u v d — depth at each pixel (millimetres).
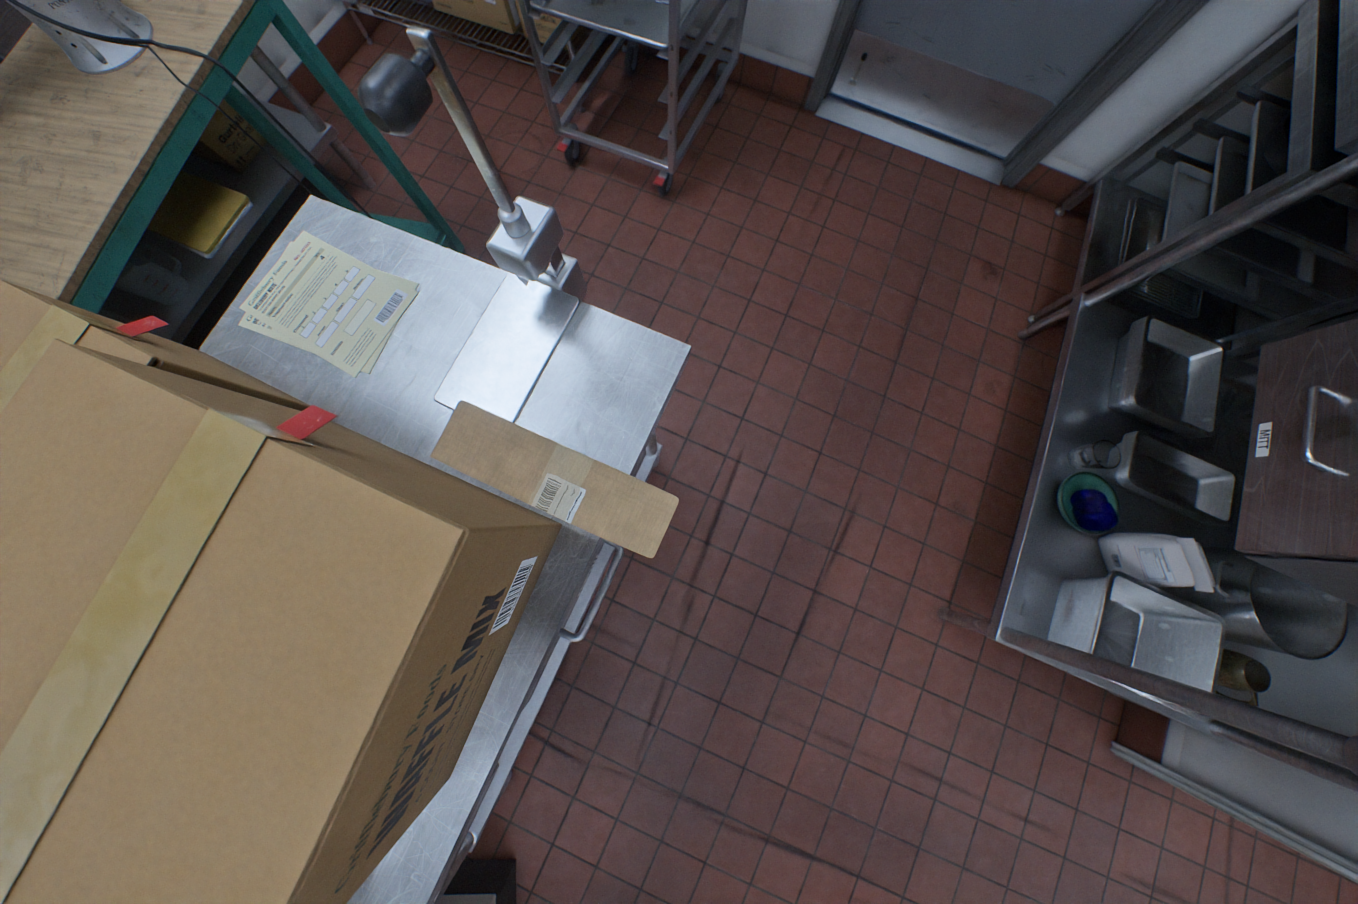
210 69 665
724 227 1548
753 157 1617
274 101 1559
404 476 310
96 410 236
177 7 678
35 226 585
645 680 1233
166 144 637
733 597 1282
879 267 1515
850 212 1565
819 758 1187
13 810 191
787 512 1334
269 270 510
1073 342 1177
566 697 1223
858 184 1592
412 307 498
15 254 575
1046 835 1139
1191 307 1286
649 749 1194
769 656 1246
